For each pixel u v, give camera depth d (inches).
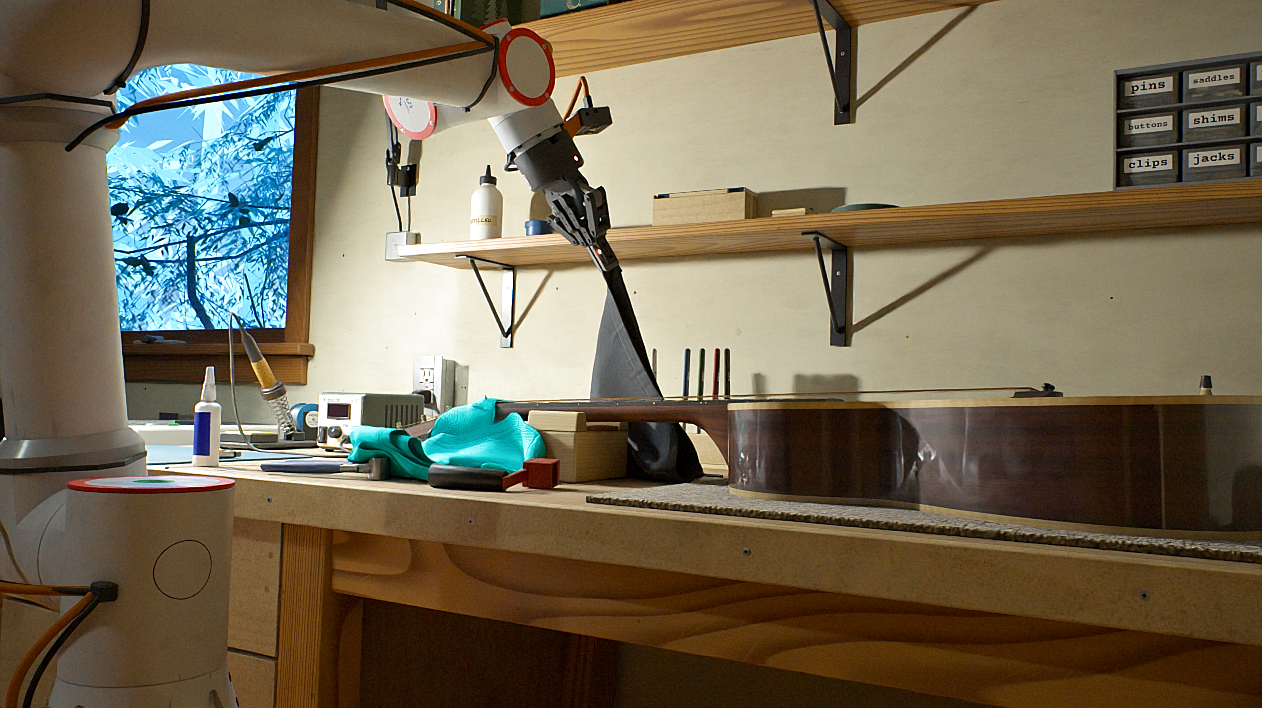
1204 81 43.71
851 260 57.92
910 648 29.48
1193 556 25.68
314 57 32.47
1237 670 25.27
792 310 59.62
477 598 37.87
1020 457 29.77
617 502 34.61
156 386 90.91
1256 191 42.12
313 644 41.57
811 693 57.70
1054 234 52.34
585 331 67.16
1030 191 53.07
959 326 54.57
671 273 64.01
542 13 62.38
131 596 27.10
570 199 45.90
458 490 38.68
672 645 33.51
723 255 62.18
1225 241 48.34
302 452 60.97
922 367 55.48
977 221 49.31
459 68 36.90
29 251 30.61
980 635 28.49
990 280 53.87
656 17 58.04
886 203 57.04
